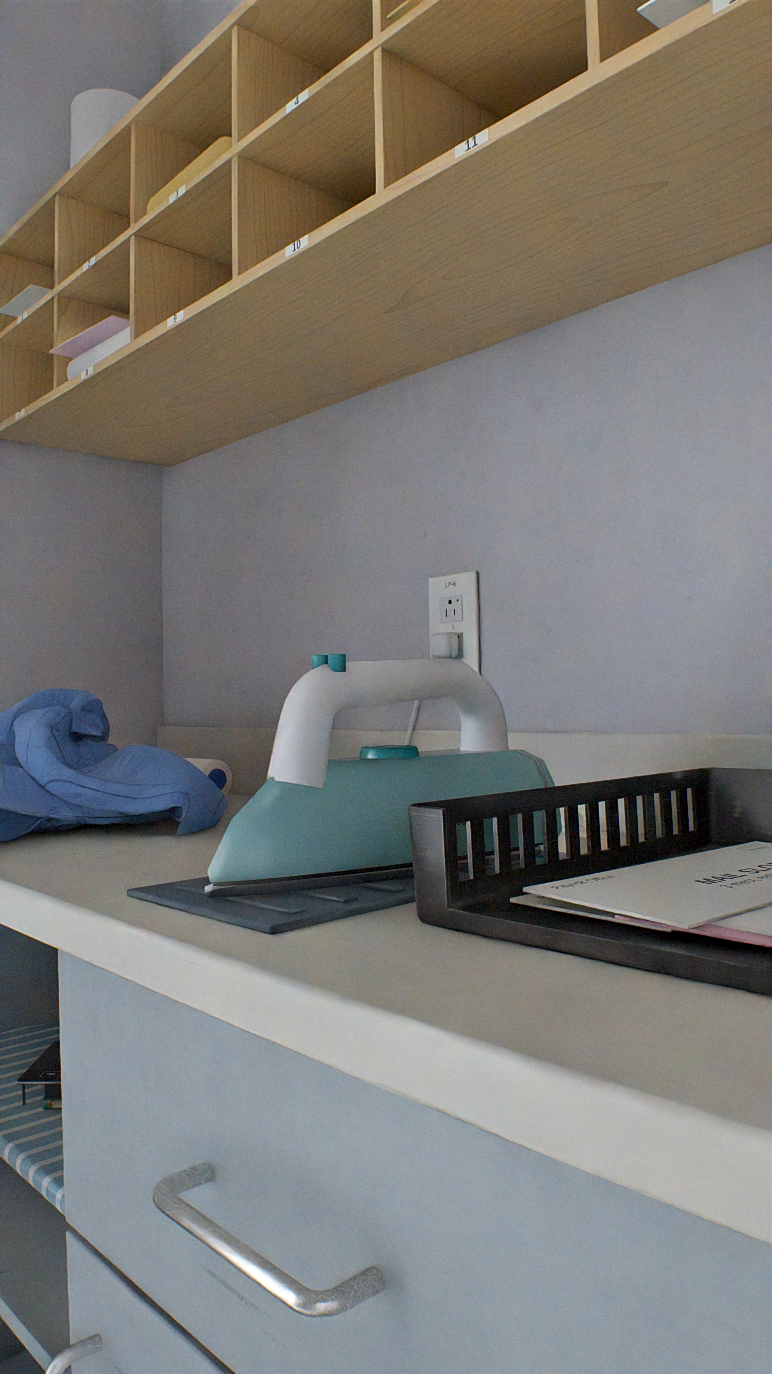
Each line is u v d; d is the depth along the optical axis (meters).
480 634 0.999
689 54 0.530
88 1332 0.593
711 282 0.804
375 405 1.121
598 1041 0.333
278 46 0.884
